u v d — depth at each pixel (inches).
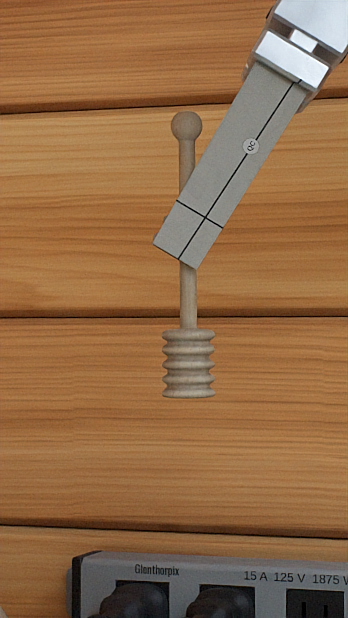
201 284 38.55
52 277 39.80
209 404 38.30
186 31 39.06
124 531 38.98
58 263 39.77
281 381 37.76
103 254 39.40
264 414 37.85
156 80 39.24
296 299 37.77
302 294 37.73
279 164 38.11
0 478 39.92
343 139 37.65
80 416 39.33
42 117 40.22
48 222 39.93
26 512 39.64
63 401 39.50
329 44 23.52
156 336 38.82
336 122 37.73
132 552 38.69
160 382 38.72
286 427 37.66
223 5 38.80
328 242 37.61
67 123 39.93
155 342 38.82
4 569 39.73
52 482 39.47
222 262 38.41
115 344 39.15
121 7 39.65
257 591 36.16
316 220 37.74
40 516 39.52
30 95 40.30
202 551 38.13
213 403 38.26
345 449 37.18
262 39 23.27
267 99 23.56
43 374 39.71
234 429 38.06
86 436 39.25
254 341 38.03
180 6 39.15
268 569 36.15
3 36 40.63
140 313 39.13
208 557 37.63
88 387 39.31
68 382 39.49
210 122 38.73
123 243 39.25
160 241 24.15
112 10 39.72
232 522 37.94
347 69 37.72
